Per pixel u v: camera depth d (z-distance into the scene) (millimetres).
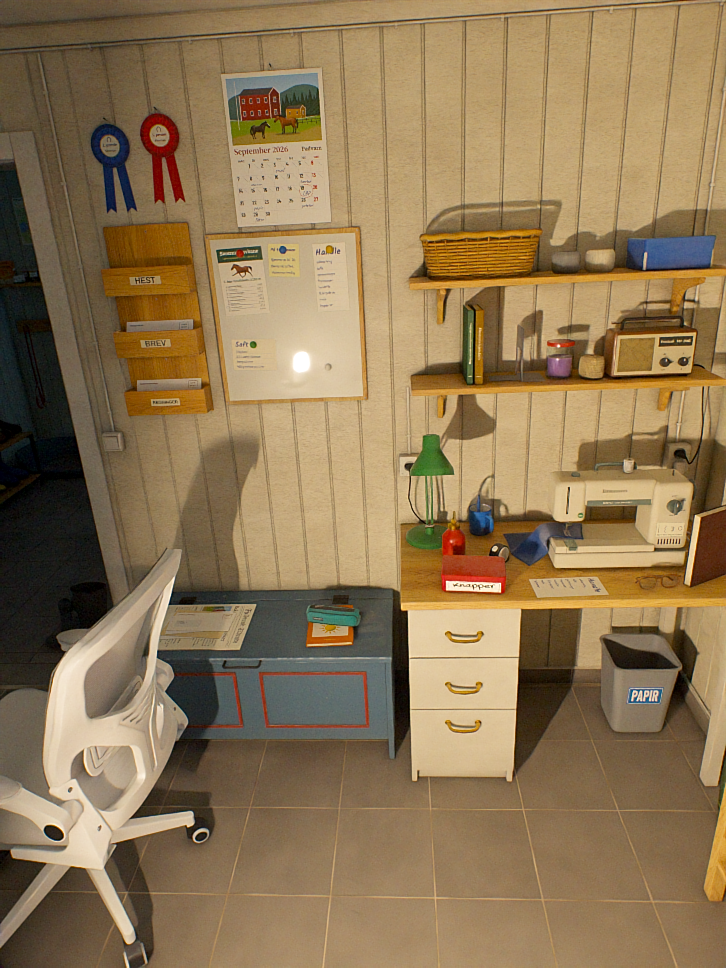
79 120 1968
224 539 2478
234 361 2205
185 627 2314
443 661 1997
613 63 1842
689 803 2073
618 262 2037
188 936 1756
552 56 1843
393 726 2255
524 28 1822
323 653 2150
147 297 2143
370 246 2058
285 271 2087
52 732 1382
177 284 2053
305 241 2050
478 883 1857
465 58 1860
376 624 2292
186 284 2051
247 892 1865
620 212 1984
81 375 2254
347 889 1859
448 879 1873
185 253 2084
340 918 1782
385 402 2245
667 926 1720
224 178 2007
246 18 1827
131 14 1817
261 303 2128
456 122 1917
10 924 1682
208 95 1925
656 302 2076
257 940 1738
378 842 1996
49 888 1773
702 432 2152
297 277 2092
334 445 2314
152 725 1676
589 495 1952
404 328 2148
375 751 2343
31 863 1987
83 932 1780
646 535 2005
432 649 1982
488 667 1996
